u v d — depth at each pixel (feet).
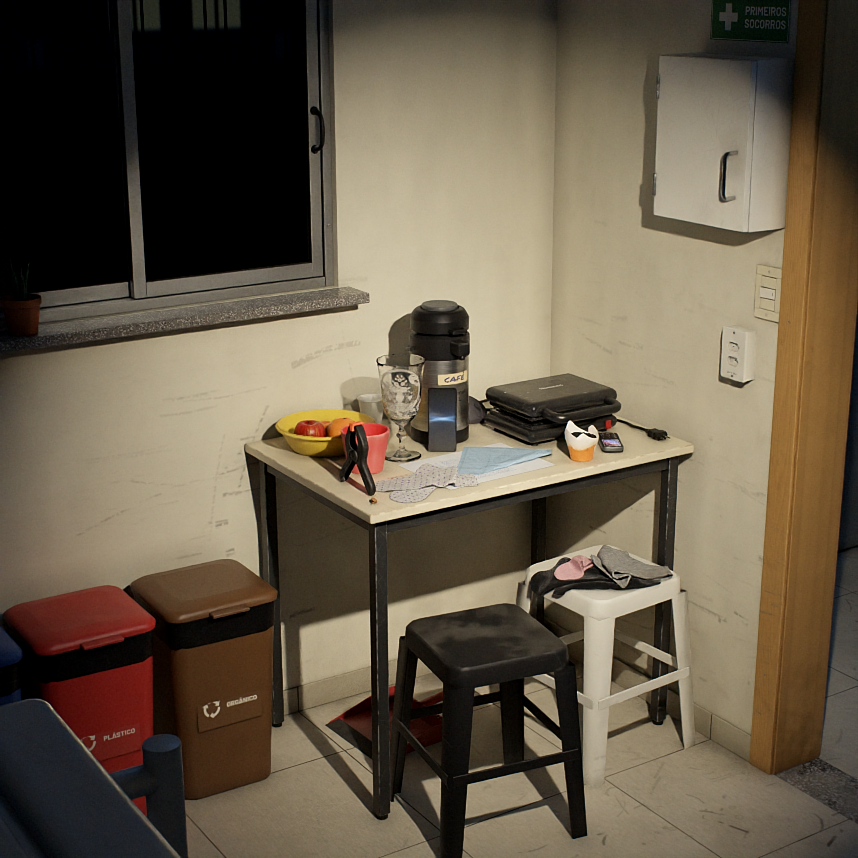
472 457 11.458
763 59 10.202
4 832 2.287
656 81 10.927
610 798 11.394
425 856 10.653
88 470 11.199
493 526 13.455
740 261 11.123
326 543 12.523
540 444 11.788
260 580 11.397
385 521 10.449
